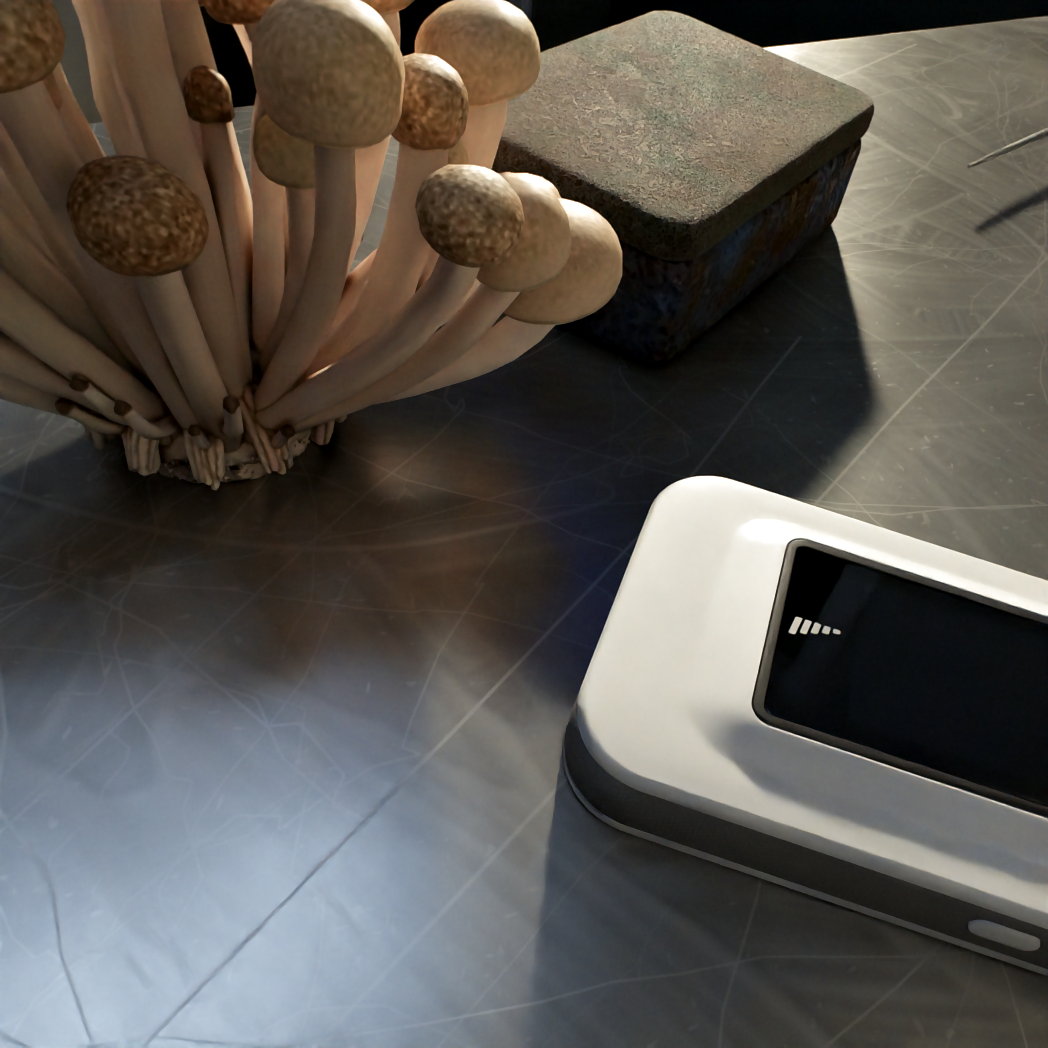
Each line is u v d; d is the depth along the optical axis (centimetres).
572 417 16.8
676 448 16.8
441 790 11.6
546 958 10.5
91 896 10.1
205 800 11.0
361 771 11.6
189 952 9.9
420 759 11.8
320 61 8.7
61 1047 9.1
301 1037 9.5
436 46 11.4
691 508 13.8
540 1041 9.9
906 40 34.5
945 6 119.1
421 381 13.5
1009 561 16.4
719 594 12.7
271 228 12.7
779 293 20.9
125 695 11.7
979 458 18.2
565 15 157.5
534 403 16.9
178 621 12.5
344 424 15.6
